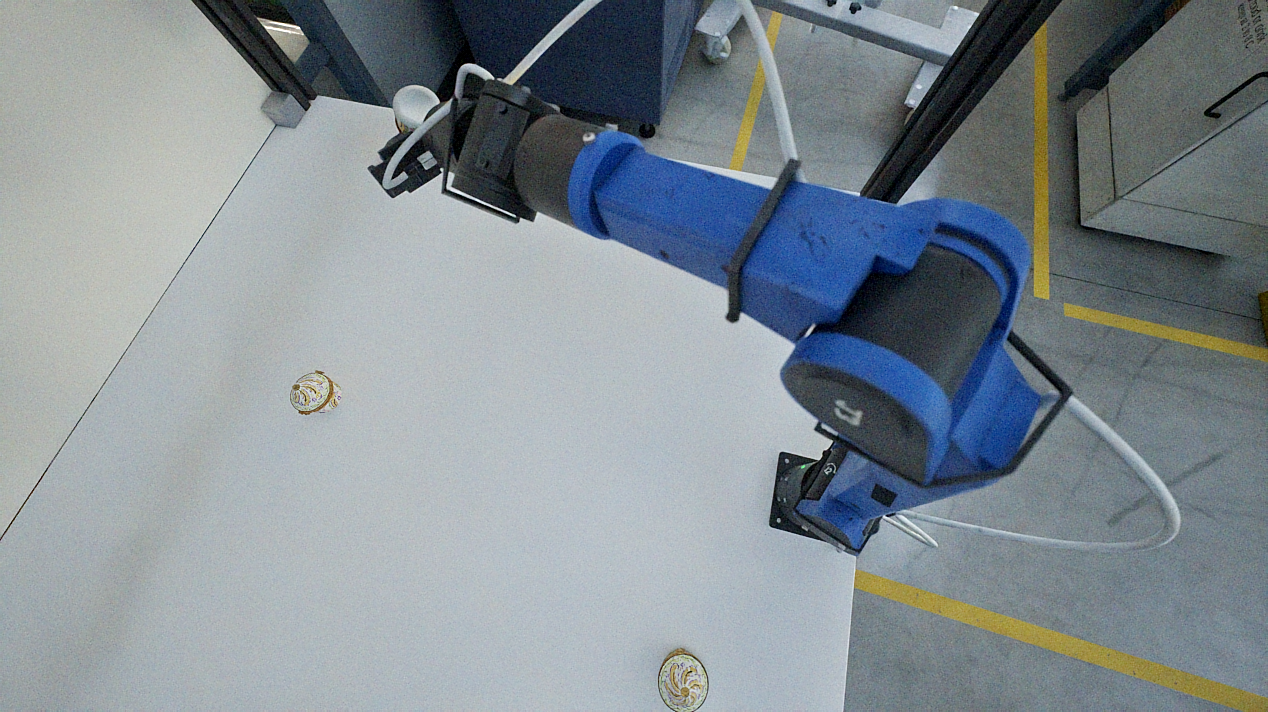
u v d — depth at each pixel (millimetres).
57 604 524
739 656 485
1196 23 1357
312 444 578
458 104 329
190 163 657
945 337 162
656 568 517
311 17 1299
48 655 507
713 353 603
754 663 483
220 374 615
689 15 1752
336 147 745
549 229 678
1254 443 1395
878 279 179
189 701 488
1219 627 1236
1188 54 1356
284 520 548
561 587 513
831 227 181
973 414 192
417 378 604
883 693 1210
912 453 177
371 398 597
